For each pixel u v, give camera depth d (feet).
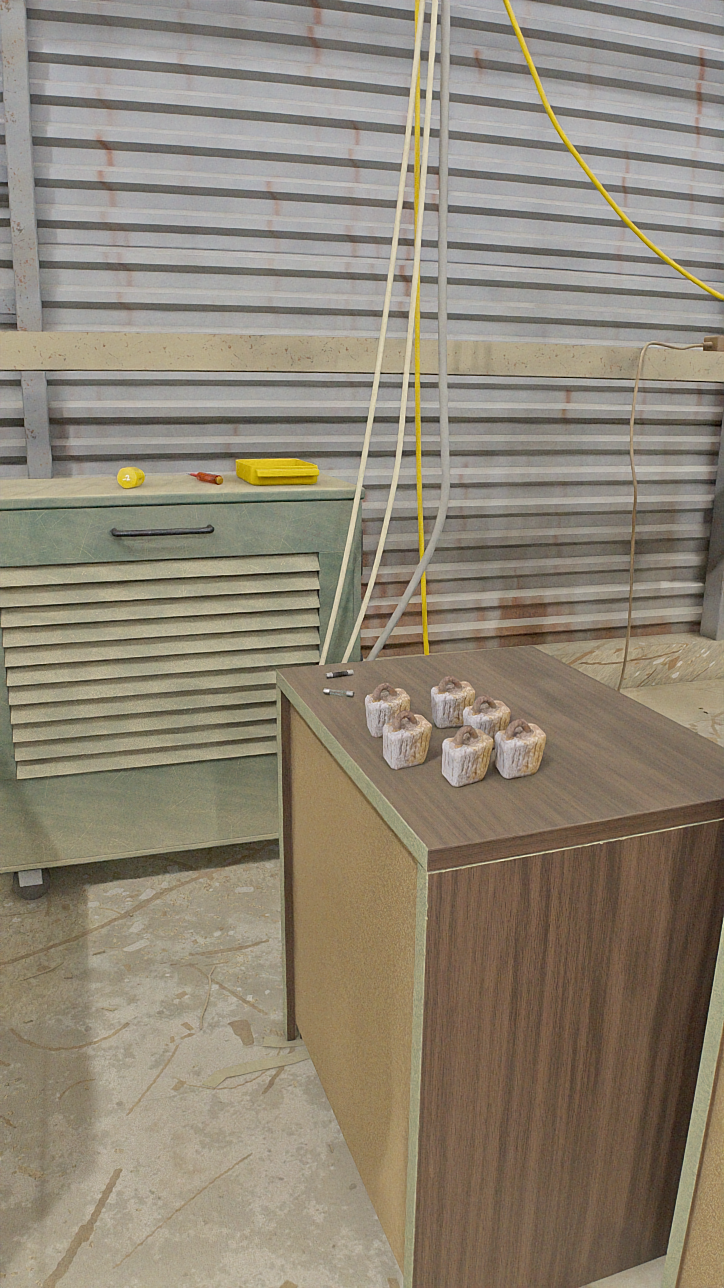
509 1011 2.250
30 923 4.548
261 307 6.741
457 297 7.223
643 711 2.936
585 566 8.151
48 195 6.154
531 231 7.249
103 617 4.379
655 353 5.814
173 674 4.607
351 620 4.784
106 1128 3.262
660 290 7.658
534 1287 2.588
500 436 7.633
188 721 4.654
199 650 4.563
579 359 5.666
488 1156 2.367
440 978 2.146
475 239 7.061
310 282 6.852
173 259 6.454
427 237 6.946
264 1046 3.712
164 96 6.138
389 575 7.602
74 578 4.293
